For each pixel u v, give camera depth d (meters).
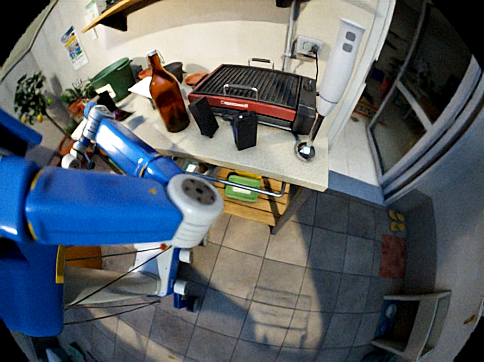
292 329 0.895
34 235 0.071
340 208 1.281
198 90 0.483
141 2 0.305
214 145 0.485
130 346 0.771
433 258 0.649
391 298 0.799
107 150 0.257
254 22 0.434
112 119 0.274
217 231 1.233
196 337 0.879
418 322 0.378
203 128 0.462
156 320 0.920
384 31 0.241
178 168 0.284
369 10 0.192
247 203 1.087
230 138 0.496
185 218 0.214
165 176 0.245
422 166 0.766
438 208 0.728
